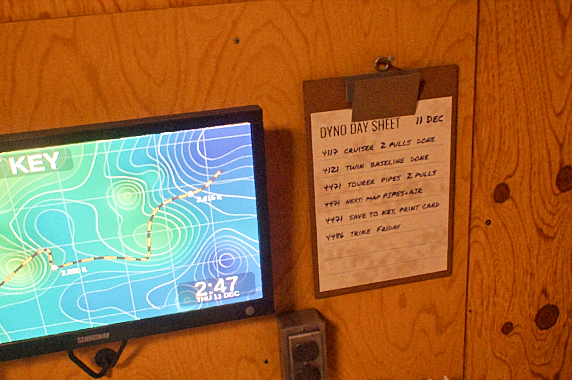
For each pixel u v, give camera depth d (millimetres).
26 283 676
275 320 840
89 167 637
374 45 745
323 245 807
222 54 710
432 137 789
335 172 776
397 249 833
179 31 692
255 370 859
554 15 795
